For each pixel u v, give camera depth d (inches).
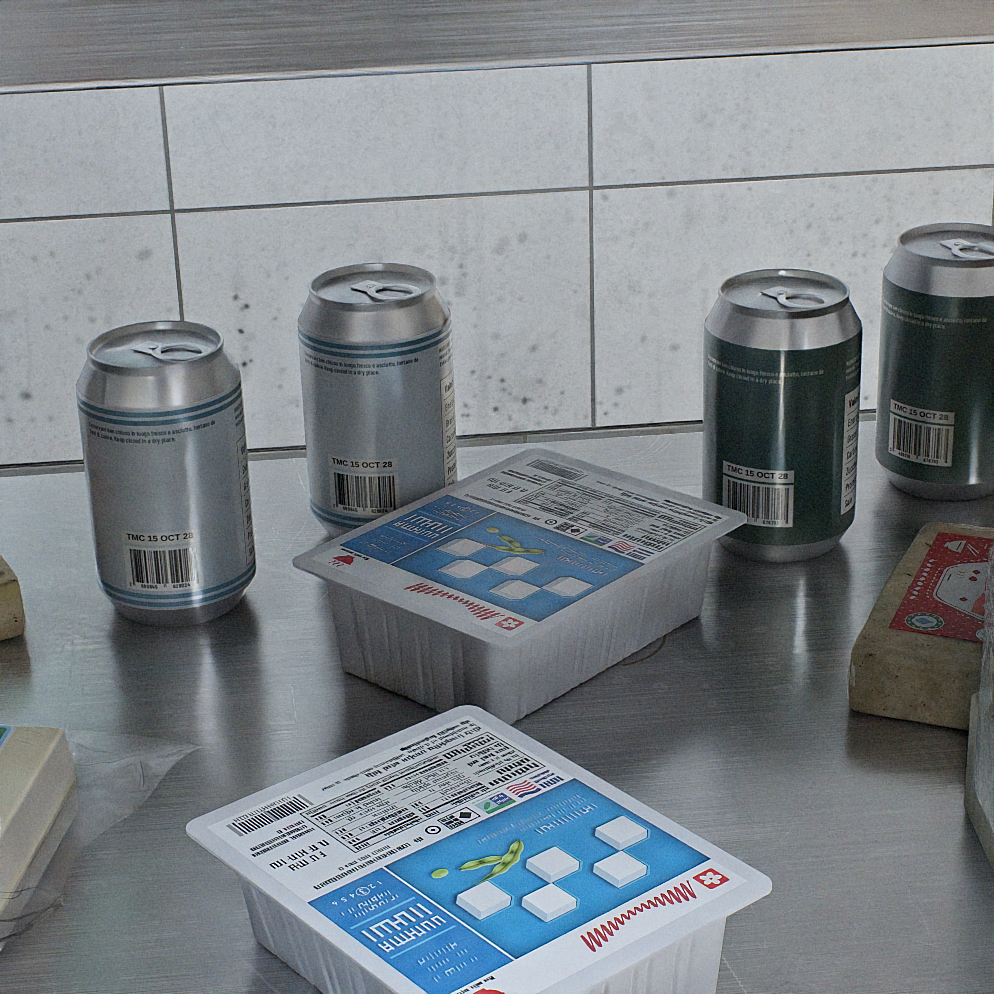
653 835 26.84
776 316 35.81
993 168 85.79
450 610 32.41
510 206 84.45
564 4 16.66
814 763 31.73
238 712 33.54
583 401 88.00
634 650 34.83
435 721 29.49
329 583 33.94
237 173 82.90
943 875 29.09
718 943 25.86
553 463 37.21
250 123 82.19
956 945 27.69
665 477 41.06
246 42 16.54
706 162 84.51
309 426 38.06
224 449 35.12
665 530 34.69
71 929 28.54
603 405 88.12
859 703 32.85
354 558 34.10
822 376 36.06
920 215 86.23
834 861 29.46
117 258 83.79
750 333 35.98
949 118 84.76
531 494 36.08
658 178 84.57
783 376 35.95
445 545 34.40
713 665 34.46
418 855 26.57
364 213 84.00
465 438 88.12
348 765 28.53
